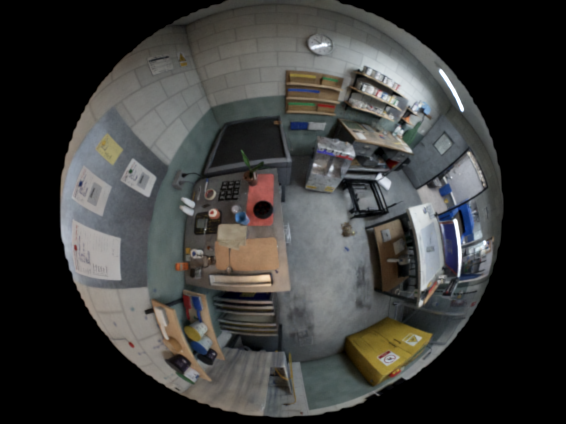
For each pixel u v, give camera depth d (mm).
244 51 387
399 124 1115
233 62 491
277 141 1014
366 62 369
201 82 602
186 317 390
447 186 1428
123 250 186
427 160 1253
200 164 958
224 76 631
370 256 1370
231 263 601
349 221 1602
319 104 1079
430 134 876
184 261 589
